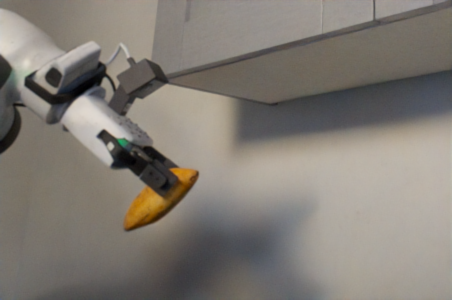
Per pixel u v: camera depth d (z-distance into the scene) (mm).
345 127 1209
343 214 1153
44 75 791
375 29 855
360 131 1183
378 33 873
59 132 1908
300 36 901
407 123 1122
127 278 1498
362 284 1085
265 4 971
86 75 831
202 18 1065
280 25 935
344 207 1156
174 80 1120
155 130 1598
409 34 879
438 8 782
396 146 1123
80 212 1708
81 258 1642
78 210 1717
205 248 1358
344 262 1121
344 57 989
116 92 834
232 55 986
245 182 1339
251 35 971
